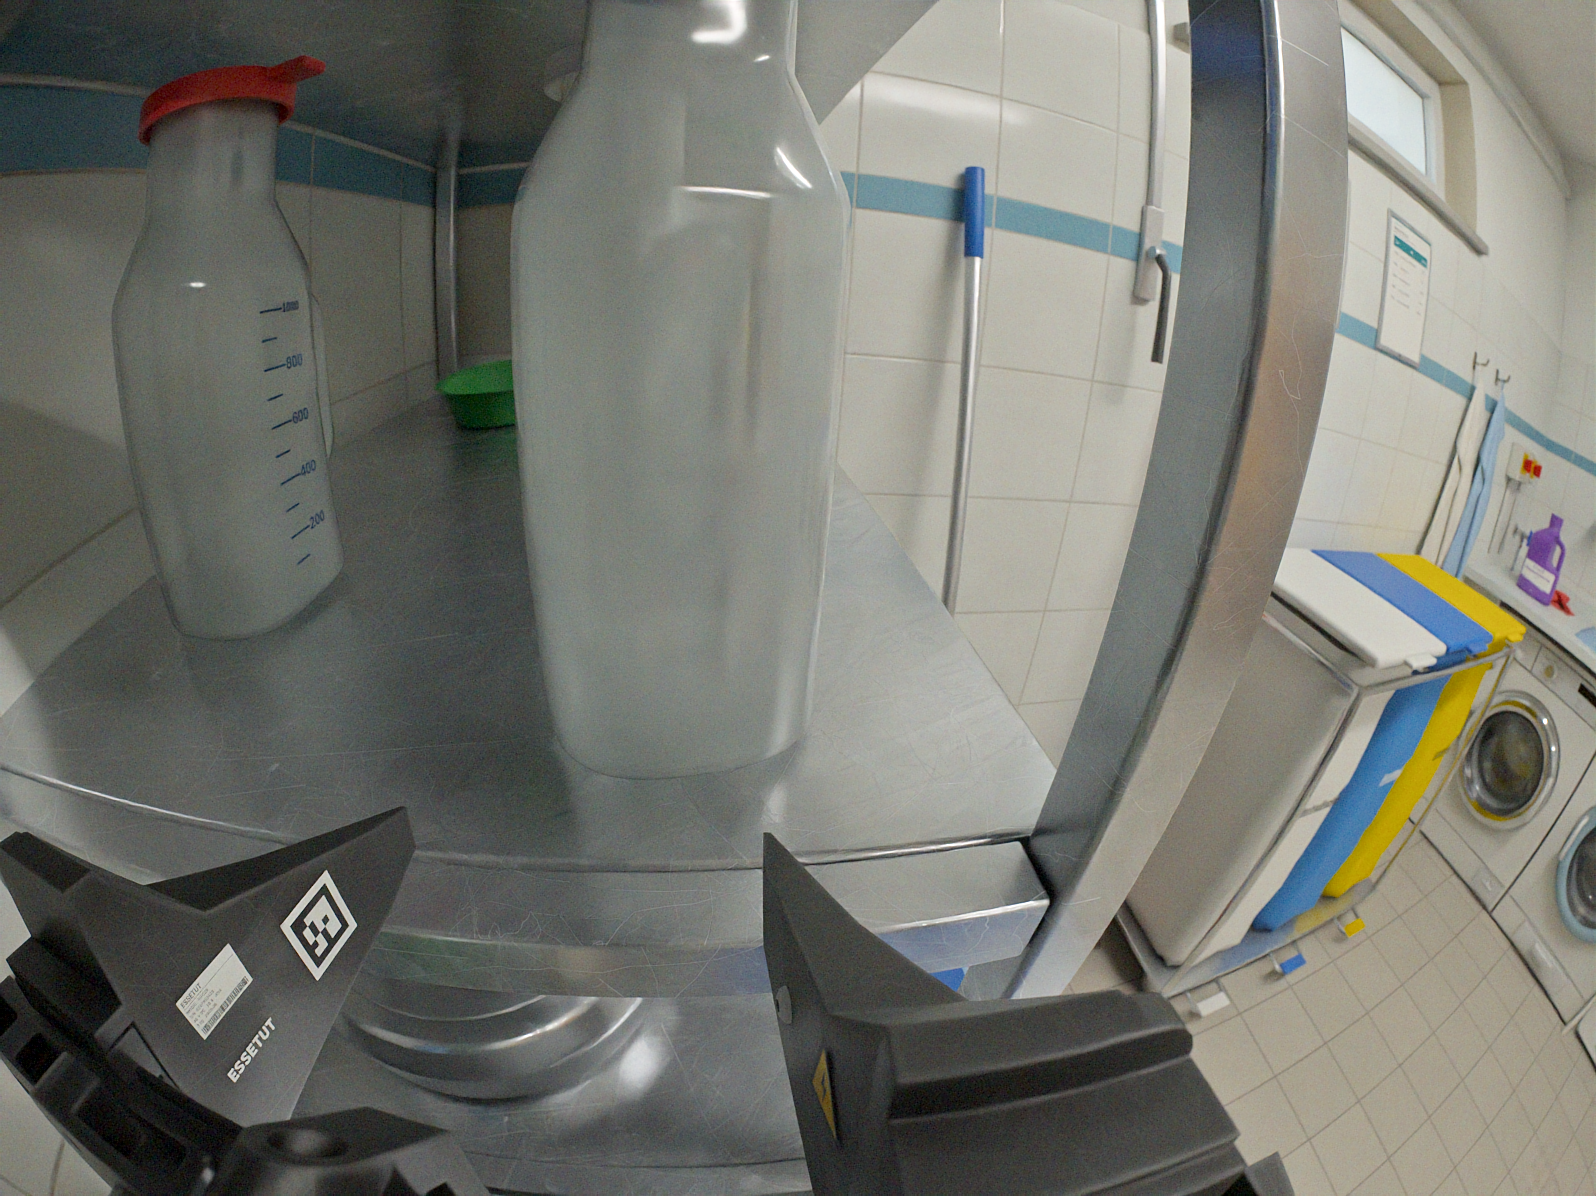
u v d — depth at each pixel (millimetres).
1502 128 626
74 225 149
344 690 198
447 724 190
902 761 191
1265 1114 776
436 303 703
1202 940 951
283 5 151
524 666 224
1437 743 923
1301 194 71
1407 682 706
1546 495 1166
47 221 128
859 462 919
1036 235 794
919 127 713
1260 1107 796
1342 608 794
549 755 183
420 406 660
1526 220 758
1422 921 1089
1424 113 756
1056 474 964
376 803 155
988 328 850
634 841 157
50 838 102
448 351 733
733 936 134
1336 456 1020
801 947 76
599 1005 323
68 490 188
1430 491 1110
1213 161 82
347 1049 312
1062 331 862
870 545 342
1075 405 916
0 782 106
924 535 983
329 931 84
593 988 136
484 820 157
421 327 676
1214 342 93
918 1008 59
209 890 64
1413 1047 752
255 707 182
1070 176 755
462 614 253
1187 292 98
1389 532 1141
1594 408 854
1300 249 75
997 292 828
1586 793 703
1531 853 880
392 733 182
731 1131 316
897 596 290
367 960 127
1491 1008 708
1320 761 749
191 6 110
